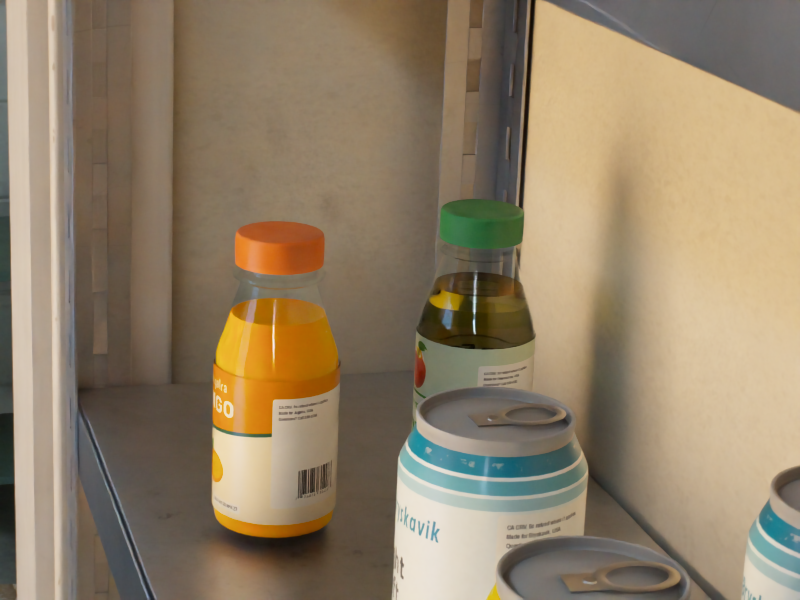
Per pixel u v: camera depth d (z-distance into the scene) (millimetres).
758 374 866
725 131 888
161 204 1143
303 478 929
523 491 651
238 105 1156
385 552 940
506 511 651
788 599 604
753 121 860
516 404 694
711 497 919
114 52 1094
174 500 990
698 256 921
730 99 881
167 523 963
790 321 835
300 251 906
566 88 1076
